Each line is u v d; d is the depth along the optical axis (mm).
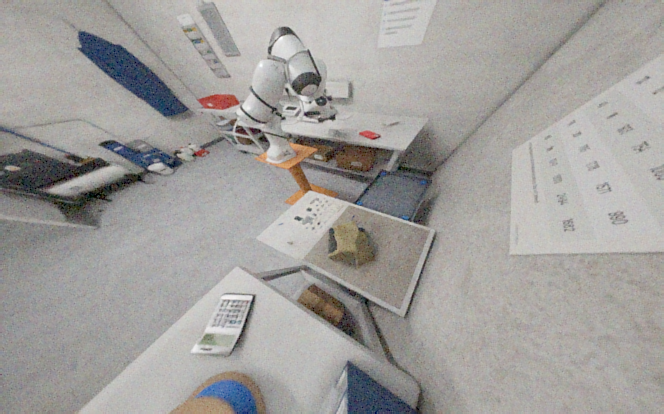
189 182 2165
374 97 1276
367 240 607
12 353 1015
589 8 612
